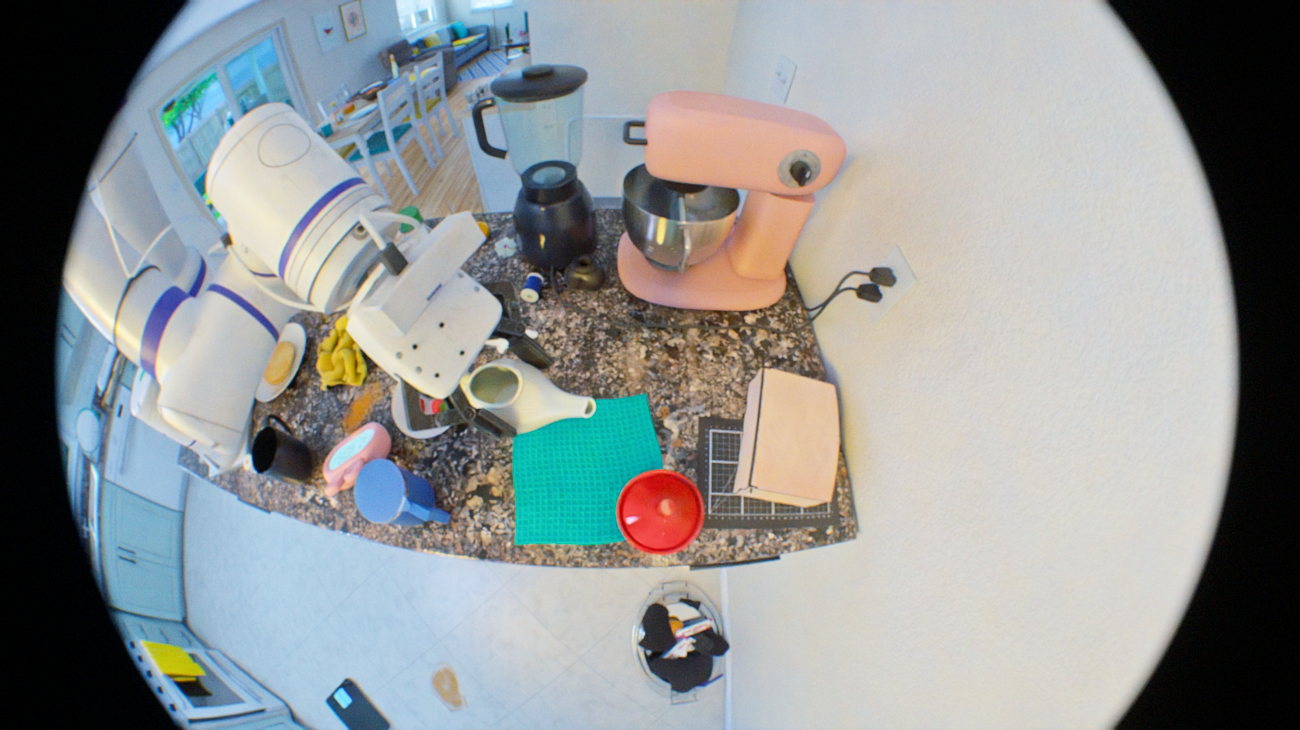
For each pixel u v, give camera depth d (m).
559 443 0.518
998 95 0.172
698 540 0.467
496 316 0.277
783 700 0.590
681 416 0.555
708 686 0.994
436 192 2.194
